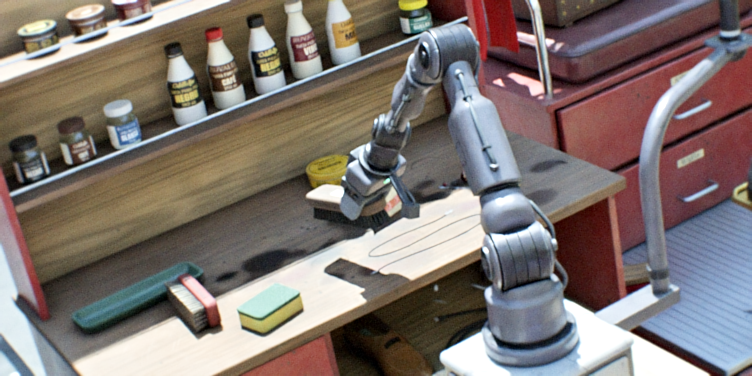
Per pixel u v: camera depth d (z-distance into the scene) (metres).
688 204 3.120
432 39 1.828
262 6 2.585
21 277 2.381
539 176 2.535
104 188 2.514
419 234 2.410
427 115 2.866
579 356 1.790
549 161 2.586
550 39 2.935
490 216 1.761
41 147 2.426
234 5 2.393
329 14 2.584
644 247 3.063
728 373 2.587
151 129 2.491
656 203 1.839
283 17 2.616
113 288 2.432
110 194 2.524
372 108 2.786
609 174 2.490
